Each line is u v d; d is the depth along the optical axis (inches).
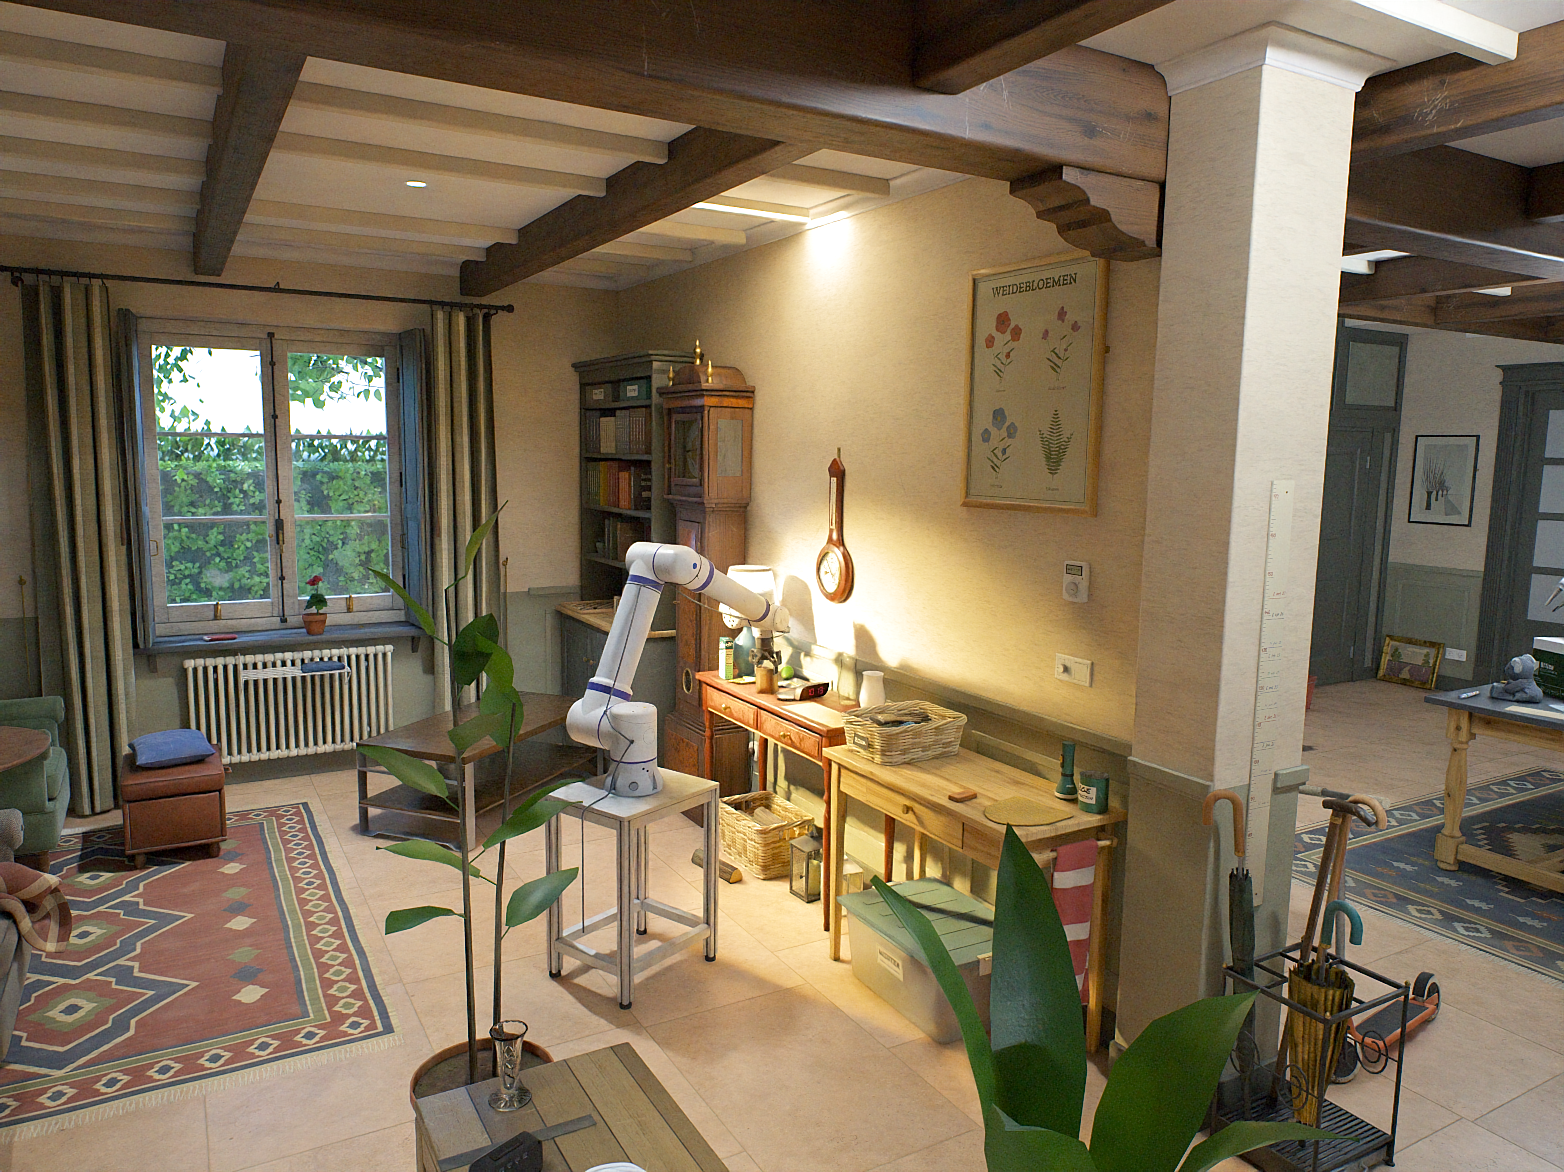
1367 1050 130.95
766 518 198.20
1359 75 106.87
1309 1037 103.84
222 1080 120.69
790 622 192.53
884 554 166.32
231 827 199.54
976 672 148.78
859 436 170.58
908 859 164.55
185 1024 132.12
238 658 220.04
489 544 241.41
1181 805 113.66
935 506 154.75
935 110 96.31
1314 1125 107.52
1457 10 94.13
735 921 163.84
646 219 154.13
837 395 175.47
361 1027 132.08
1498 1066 127.94
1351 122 108.09
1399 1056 108.26
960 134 97.99
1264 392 106.46
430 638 242.46
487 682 238.88
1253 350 104.89
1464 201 138.11
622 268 230.85
